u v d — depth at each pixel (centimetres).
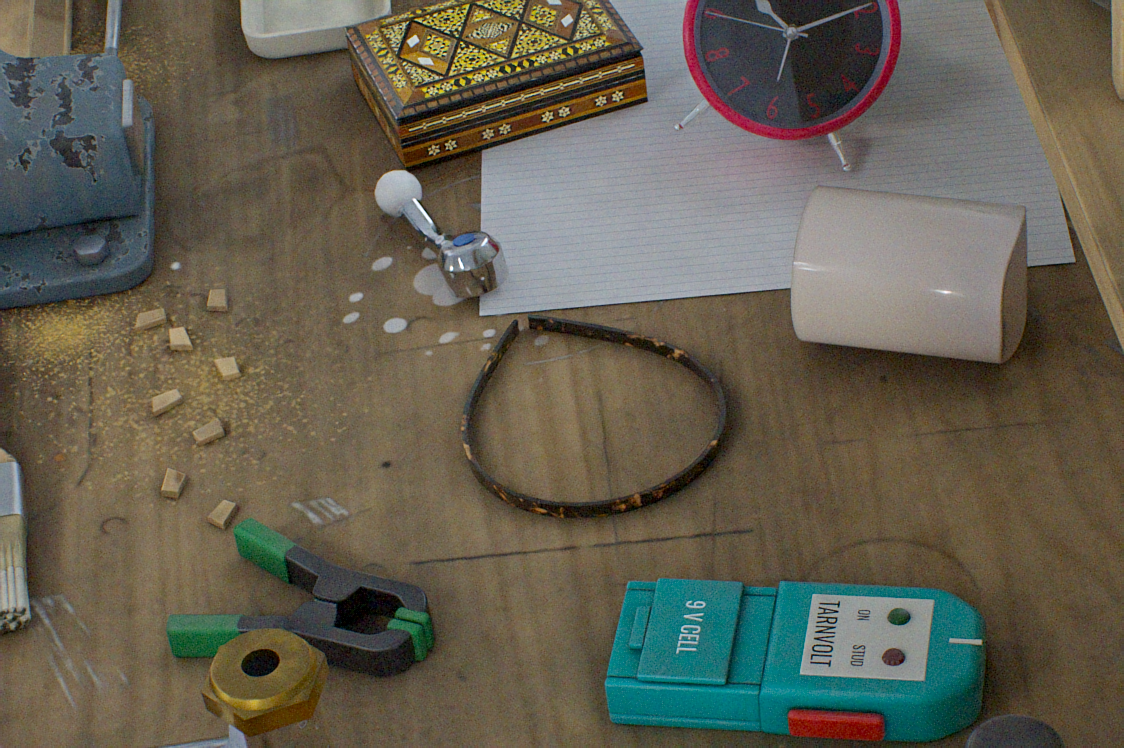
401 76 158.5
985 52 161.5
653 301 148.1
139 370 148.1
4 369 149.3
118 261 152.9
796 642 124.7
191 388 146.6
